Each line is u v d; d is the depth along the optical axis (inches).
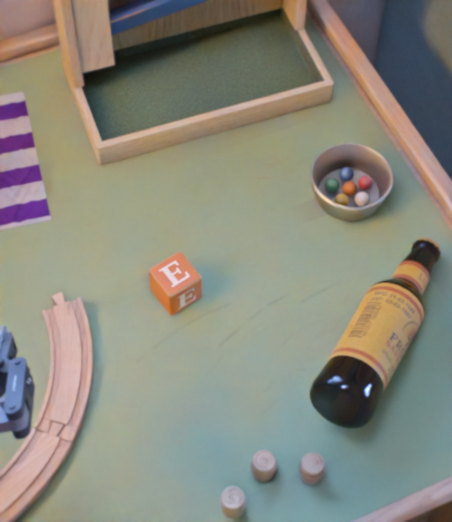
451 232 44.84
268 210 45.32
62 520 37.97
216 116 46.48
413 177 46.37
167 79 48.79
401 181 46.24
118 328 42.17
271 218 45.10
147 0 46.21
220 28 50.33
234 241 44.45
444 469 39.20
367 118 48.11
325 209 44.94
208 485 38.75
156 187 45.89
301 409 40.41
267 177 46.26
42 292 43.01
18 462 38.75
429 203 45.63
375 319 39.44
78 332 41.51
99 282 43.30
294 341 41.96
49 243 44.28
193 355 41.57
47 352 41.56
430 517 53.46
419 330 42.30
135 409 40.31
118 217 45.02
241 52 49.74
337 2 57.99
